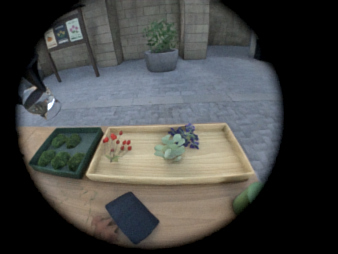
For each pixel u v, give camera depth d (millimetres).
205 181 266
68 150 402
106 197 273
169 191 274
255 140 1257
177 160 326
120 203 247
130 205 245
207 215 221
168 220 224
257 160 1062
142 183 290
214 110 1802
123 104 2226
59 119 2039
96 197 274
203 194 258
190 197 257
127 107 2125
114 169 329
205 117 1692
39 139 466
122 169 327
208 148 354
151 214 234
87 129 455
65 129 467
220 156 326
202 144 368
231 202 231
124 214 226
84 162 334
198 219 218
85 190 289
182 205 245
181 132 391
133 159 351
